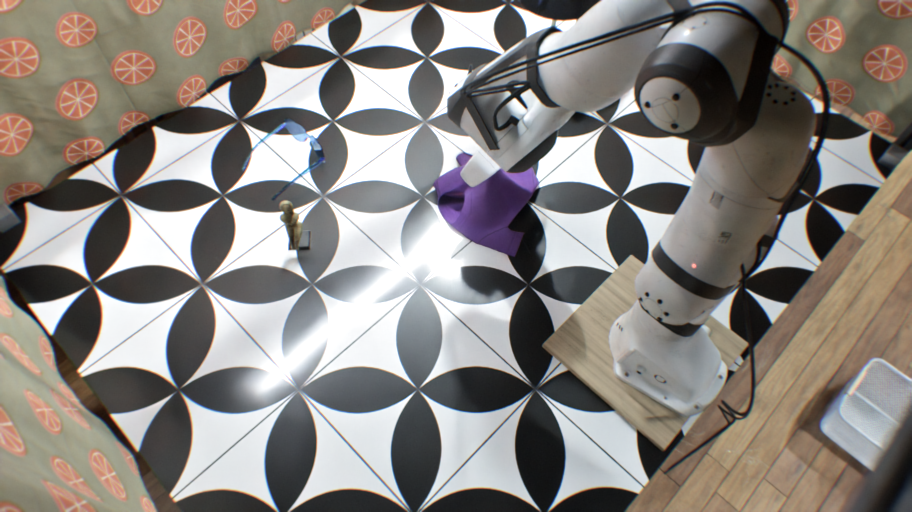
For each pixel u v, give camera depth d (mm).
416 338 1225
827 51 1498
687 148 1489
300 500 1068
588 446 1126
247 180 1410
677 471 1923
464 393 1171
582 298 1278
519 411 1156
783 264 1331
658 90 652
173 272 1286
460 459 1109
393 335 1227
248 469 1092
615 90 783
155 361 1188
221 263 1299
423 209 1381
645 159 1469
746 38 652
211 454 1103
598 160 1464
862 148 1503
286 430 1128
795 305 2225
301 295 1266
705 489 1898
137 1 1270
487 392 1173
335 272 1295
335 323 1237
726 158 727
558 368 1200
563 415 1154
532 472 1101
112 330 1218
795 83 2795
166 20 1350
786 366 2107
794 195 890
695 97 636
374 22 1689
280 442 1117
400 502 1070
